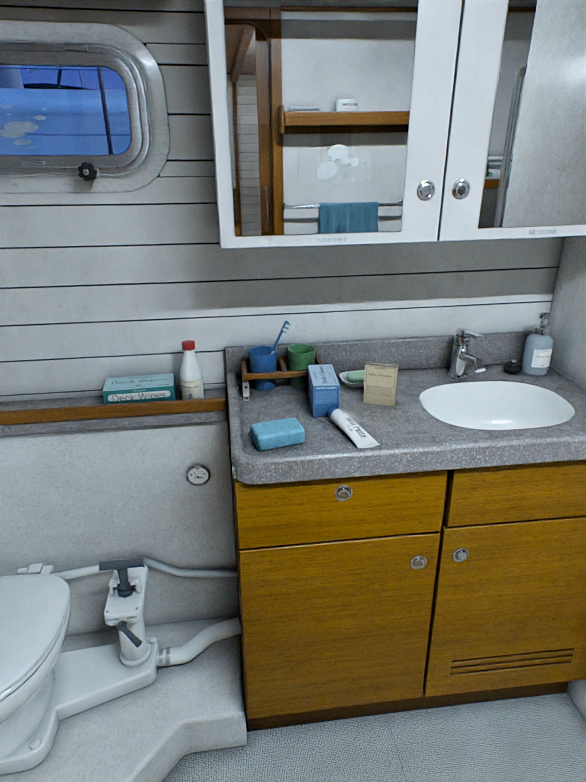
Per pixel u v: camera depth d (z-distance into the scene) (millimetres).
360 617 1300
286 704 1385
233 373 1479
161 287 1393
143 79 1193
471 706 1558
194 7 1173
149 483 1465
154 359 1466
